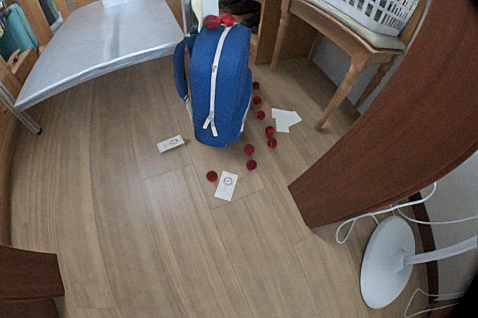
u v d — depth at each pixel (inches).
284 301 14.51
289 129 26.62
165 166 24.05
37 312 8.56
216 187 22.44
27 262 11.00
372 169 9.05
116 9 36.16
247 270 17.06
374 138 8.51
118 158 24.75
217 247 18.66
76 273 15.92
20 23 27.87
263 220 20.06
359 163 10.20
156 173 23.55
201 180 22.97
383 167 8.08
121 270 16.92
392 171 7.36
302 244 18.07
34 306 8.86
